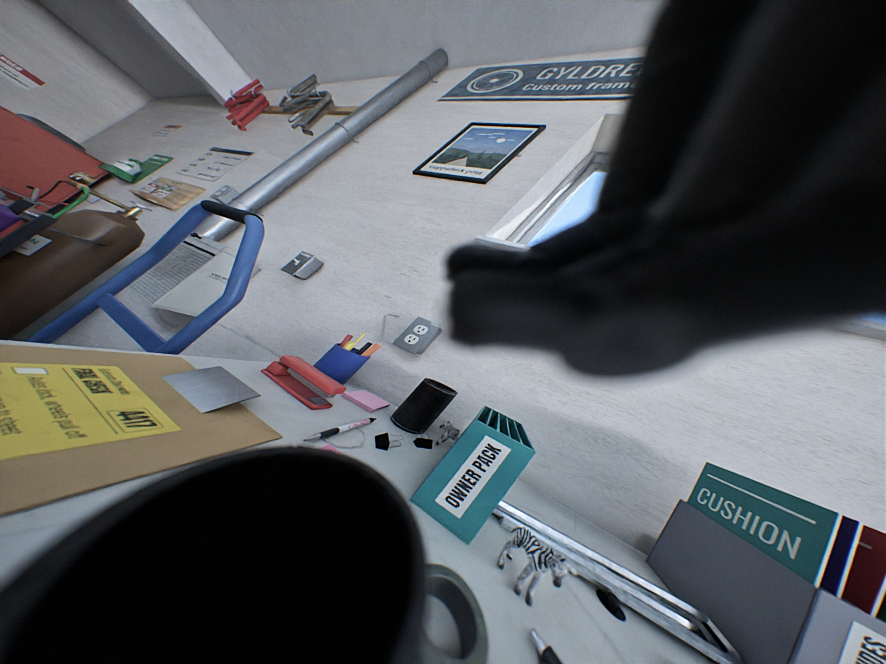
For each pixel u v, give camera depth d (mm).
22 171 1293
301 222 873
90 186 1549
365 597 64
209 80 1487
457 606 138
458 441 233
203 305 734
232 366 333
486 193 734
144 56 1791
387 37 1141
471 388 489
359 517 82
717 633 209
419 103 1089
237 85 1581
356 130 1035
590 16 880
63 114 1986
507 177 746
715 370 415
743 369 408
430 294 612
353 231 788
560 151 747
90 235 790
